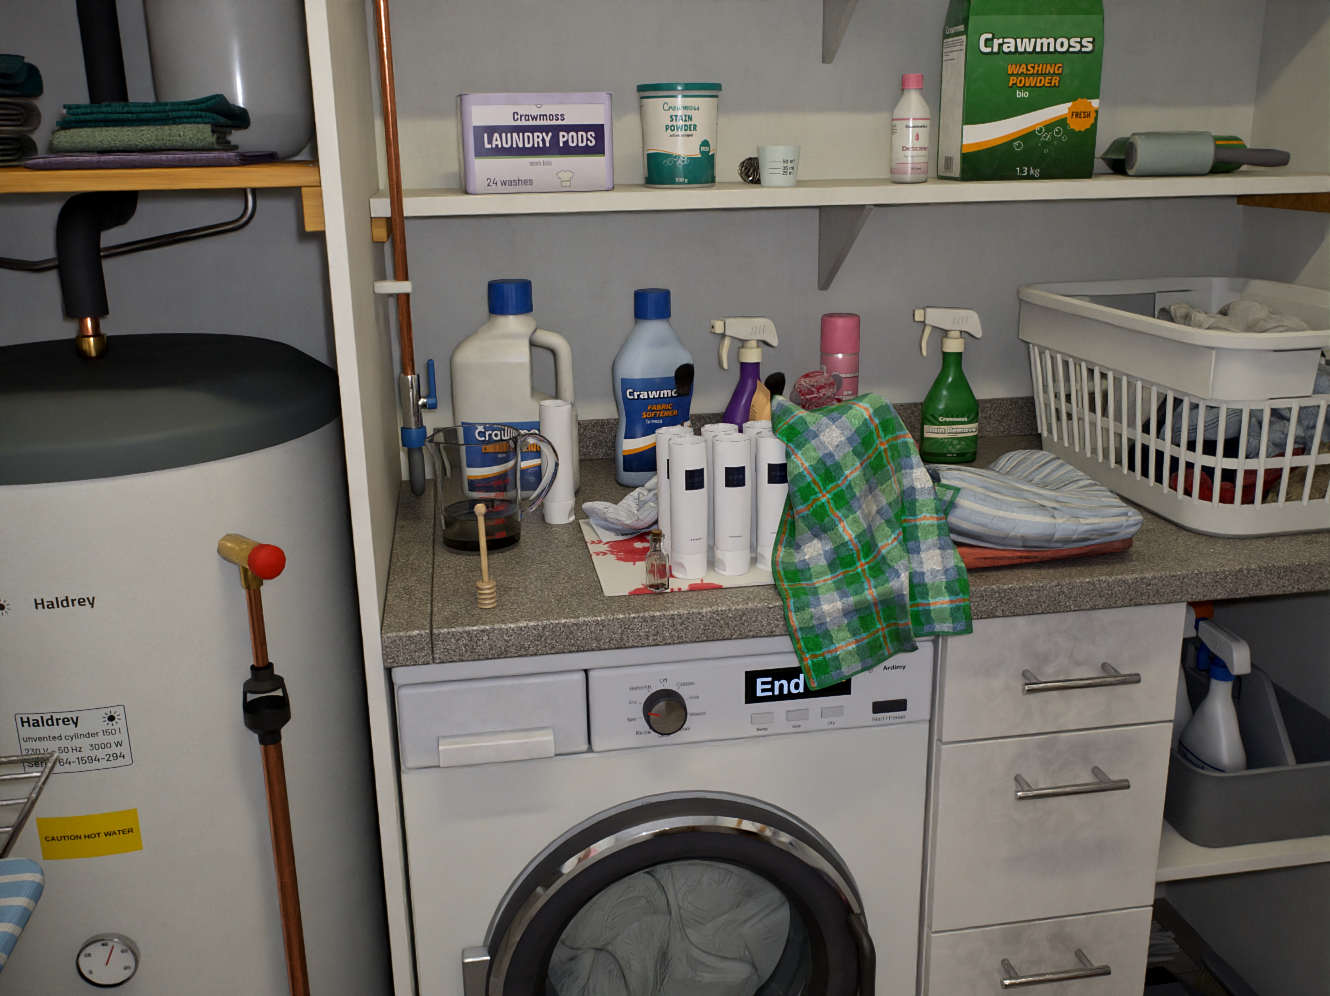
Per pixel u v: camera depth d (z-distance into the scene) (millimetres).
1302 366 1361
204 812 1331
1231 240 1933
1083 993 1529
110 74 1522
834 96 1768
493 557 1424
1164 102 1853
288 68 1439
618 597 1295
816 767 1398
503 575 1365
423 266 1737
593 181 1532
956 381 1759
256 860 1383
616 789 1363
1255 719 1620
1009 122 1631
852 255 1837
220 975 1385
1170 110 1858
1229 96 1867
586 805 1362
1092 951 1513
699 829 1342
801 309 1847
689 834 1344
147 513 1227
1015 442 1905
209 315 1707
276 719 1297
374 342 1403
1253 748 1628
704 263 1803
